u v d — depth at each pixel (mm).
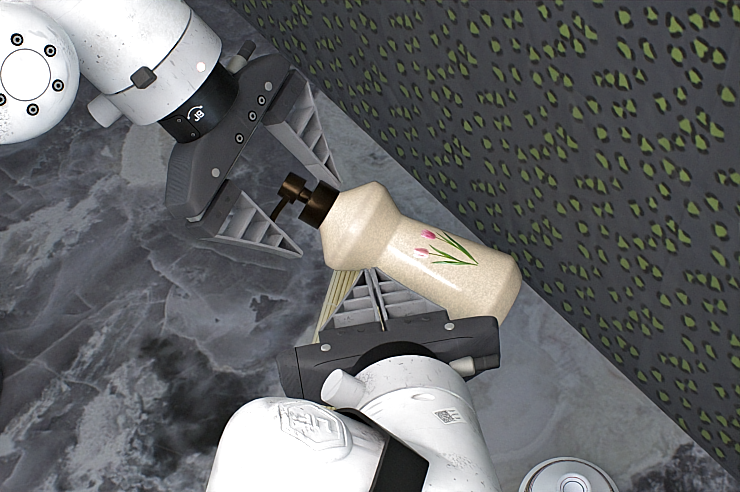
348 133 1379
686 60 881
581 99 1010
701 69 873
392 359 679
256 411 573
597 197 1068
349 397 662
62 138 1384
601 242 1101
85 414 1181
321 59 1373
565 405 1177
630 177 1012
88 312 1249
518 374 1197
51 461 1154
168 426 1172
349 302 785
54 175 1353
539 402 1179
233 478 559
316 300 1251
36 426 1175
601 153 1028
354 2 1239
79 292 1263
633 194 1022
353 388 663
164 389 1196
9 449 1162
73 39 731
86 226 1312
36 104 662
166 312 1247
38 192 1340
